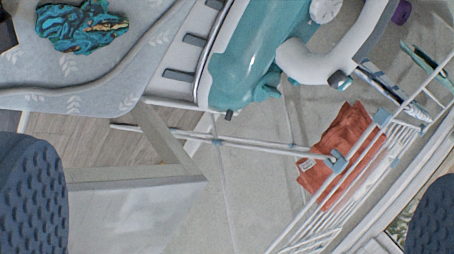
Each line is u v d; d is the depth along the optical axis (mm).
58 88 363
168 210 614
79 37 334
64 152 1666
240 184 1947
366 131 941
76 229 499
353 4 1614
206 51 473
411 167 1385
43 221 72
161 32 399
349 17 1625
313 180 1175
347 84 404
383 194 1490
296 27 422
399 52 1476
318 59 403
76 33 329
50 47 327
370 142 1072
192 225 2136
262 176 1868
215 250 2022
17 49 304
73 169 482
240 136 1966
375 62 1544
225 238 1985
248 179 1918
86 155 1769
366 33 374
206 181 626
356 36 378
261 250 1842
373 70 1081
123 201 524
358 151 1097
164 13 384
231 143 1257
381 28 372
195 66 495
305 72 411
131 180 527
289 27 419
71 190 448
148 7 367
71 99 383
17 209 58
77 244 523
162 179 567
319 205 1105
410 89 1442
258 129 1900
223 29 450
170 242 2241
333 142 1147
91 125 1668
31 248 64
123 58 391
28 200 63
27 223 64
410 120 1437
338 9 429
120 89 417
